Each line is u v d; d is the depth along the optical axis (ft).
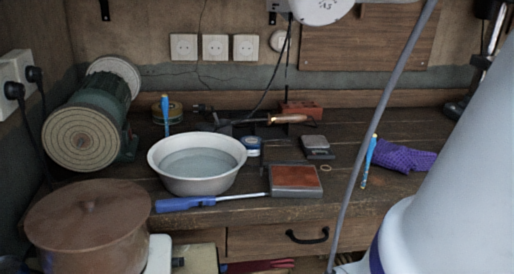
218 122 3.319
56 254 1.802
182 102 4.266
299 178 3.014
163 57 4.089
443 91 4.831
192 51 4.007
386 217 1.206
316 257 5.213
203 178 2.642
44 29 3.141
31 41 2.875
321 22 1.896
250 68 4.320
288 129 3.802
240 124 4.072
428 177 1.019
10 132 2.496
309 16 1.838
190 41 3.958
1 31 2.420
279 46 4.148
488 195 0.793
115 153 2.692
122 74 3.700
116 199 2.068
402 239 1.093
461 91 4.880
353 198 2.945
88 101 2.867
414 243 1.030
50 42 3.268
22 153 2.662
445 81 4.866
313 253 3.287
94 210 1.966
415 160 3.466
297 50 4.327
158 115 3.913
